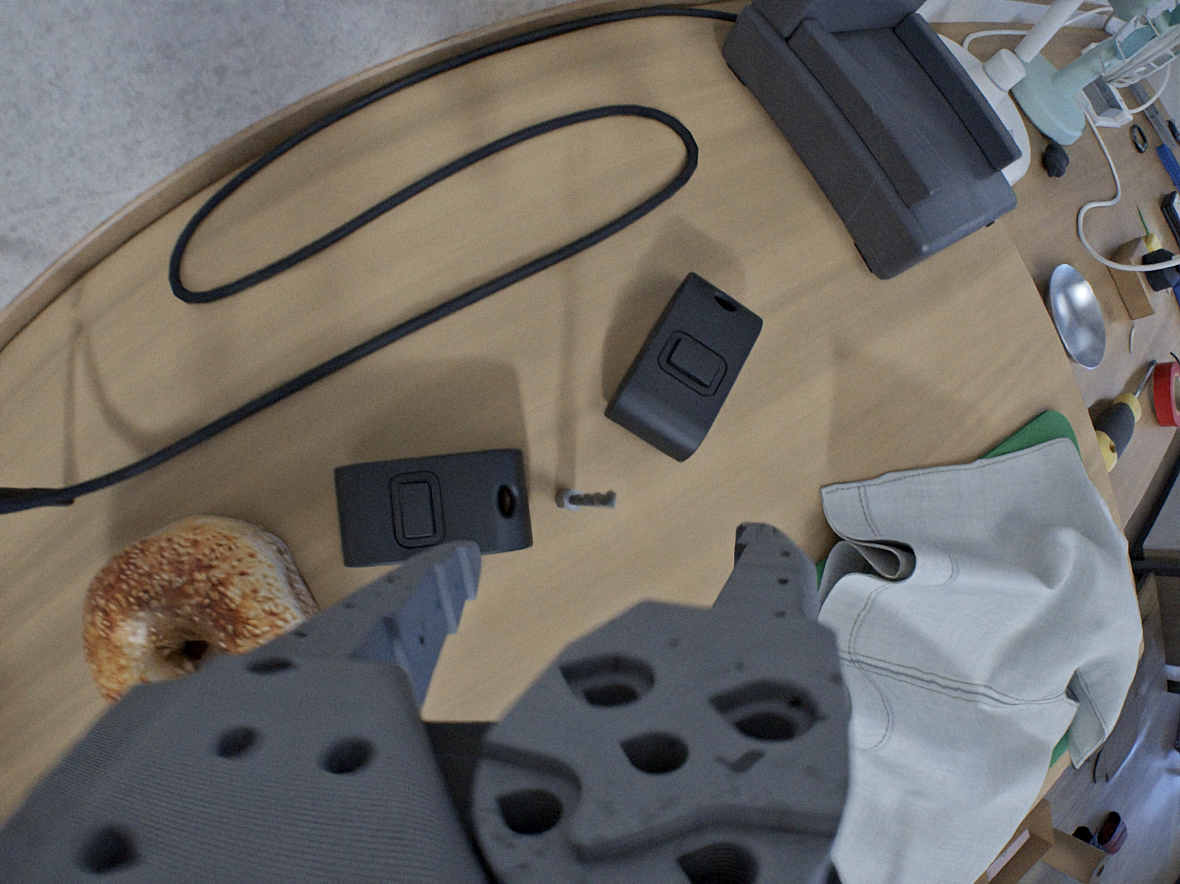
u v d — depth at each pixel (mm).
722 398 179
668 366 177
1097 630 176
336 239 178
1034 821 978
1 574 138
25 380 148
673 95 214
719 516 199
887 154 176
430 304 186
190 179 165
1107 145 385
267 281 175
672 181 205
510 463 167
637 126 209
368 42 164
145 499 159
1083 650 180
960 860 192
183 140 149
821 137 198
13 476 144
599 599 188
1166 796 1456
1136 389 326
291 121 175
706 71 219
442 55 189
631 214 199
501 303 191
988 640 204
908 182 175
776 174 219
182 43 111
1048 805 917
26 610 140
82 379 155
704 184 212
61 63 82
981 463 220
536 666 182
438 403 184
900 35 197
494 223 193
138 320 163
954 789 170
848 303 219
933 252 188
